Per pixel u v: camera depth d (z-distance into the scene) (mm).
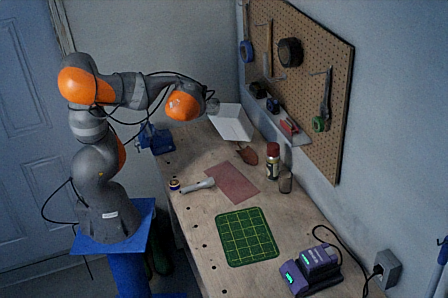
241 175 2237
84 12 2129
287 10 1774
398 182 1409
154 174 2813
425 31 1129
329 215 1951
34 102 2402
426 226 1329
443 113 1144
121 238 1979
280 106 2086
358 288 1690
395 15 1221
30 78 2322
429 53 1136
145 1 2204
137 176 2774
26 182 2645
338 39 1484
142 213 2117
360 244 1751
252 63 2295
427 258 1361
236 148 2420
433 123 1190
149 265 2949
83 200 1927
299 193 2116
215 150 2416
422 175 1289
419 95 1214
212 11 2357
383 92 1364
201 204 2095
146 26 2275
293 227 1951
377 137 1456
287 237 1908
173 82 1678
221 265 1813
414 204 1359
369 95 1438
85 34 2188
